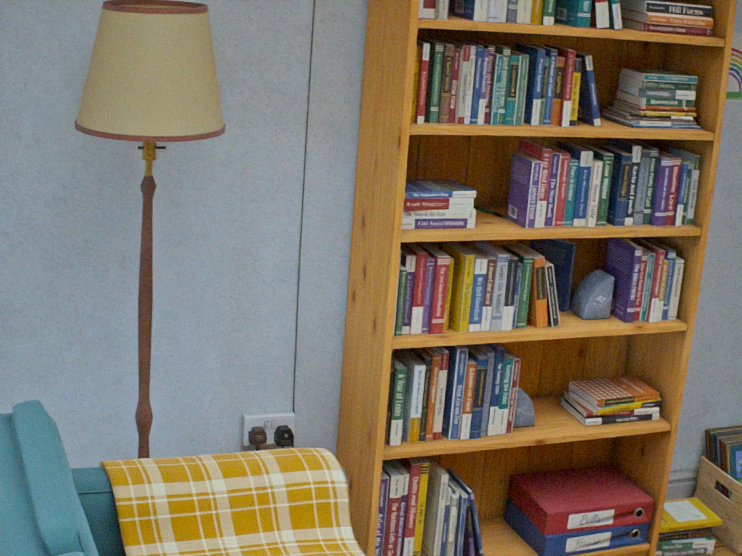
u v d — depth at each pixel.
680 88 3.310
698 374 3.948
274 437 3.434
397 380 3.241
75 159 3.062
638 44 3.480
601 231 3.280
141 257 2.949
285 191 3.281
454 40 3.148
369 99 3.189
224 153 3.193
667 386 3.579
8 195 3.028
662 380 3.603
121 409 3.299
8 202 3.033
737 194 3.795
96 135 2.729
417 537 3.406
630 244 3.423
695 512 3.835
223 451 3.440
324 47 3.201
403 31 2.958
